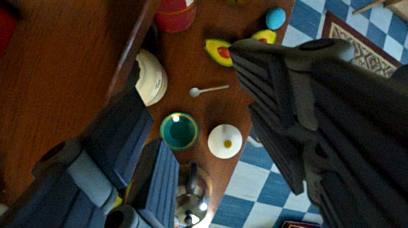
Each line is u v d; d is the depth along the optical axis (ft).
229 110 1.913
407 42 5.530
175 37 1.802
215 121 1.903
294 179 0.192
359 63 5.255
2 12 0.238
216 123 1.906
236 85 1.906
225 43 1.741
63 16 0.284
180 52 1.818
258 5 1.881
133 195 0.215
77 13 0.287
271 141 0.227
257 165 4.999
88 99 0.302
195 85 1.857
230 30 1.863
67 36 0.288
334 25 5.044
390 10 5.337
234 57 0.250
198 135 1.833
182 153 1.884
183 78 1.838
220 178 1.949
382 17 5.312
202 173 1.892
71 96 0.297
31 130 0.289
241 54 0.215
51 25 0.282
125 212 0.189
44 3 0.277
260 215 5.131
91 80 0.300
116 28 0.300
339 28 5.074
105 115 0.193
